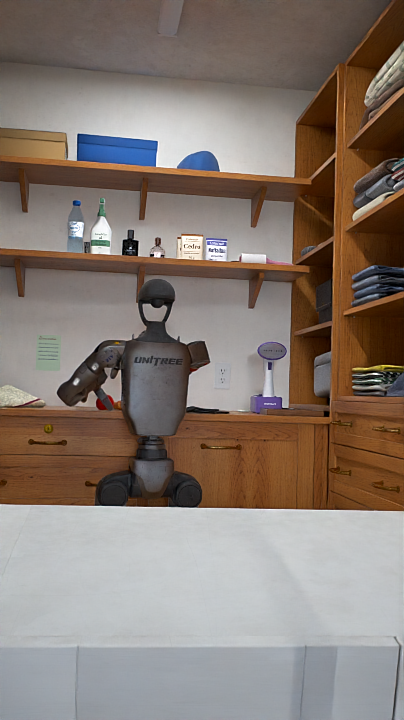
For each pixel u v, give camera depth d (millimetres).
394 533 905
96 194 2979
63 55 2875
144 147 2780
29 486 2360
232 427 2459
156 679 616
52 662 605
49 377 2918
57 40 2752
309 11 2488
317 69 2927
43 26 2649
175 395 2105
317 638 638
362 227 2439
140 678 615
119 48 2801
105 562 776
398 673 640
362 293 2375
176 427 2111
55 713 613
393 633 656
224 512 949
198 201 3040
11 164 2695
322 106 2896
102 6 2498
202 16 2543
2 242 2915
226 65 2917
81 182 2901
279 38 2683
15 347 2904
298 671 628
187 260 2746
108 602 687
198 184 2877
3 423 2349
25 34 2713
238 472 2464
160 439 2163
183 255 2817
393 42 2358
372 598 724
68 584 720
